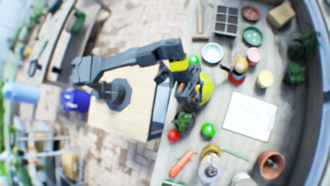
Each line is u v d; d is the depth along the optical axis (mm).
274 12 475
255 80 534
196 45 655
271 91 499
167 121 642
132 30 1908
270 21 519
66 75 1931
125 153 1621
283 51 495
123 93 790
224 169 516
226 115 554
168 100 1303
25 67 3763
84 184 1791
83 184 1796
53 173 1221
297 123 425
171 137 571
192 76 392
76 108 1663
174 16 1712
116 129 803
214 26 581
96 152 1780
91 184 1741
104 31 2130
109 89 739
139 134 747
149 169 1487
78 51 1918
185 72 365
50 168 1234
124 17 2032
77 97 1651
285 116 457
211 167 353
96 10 1979
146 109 757
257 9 544
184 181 564
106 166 1688
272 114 477
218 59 585
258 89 524
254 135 493
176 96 362
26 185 790
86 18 2042
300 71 377
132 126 770
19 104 3529
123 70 855
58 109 2273
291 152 412
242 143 512
